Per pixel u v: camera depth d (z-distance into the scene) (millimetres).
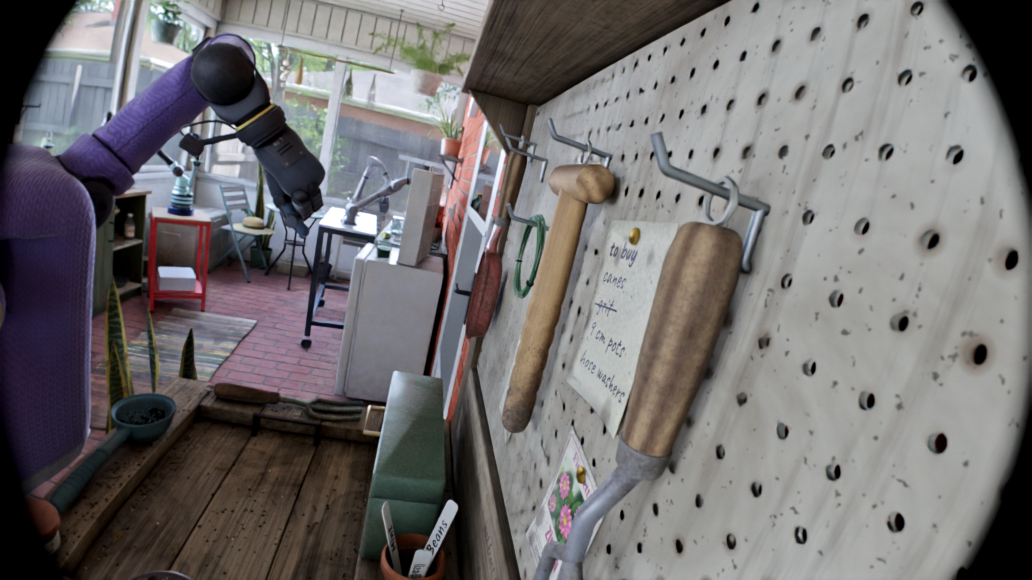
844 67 153
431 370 2468
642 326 268
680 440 215
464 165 3005
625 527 246
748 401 177
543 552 252
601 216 368
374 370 2540
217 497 624
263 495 655
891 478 115
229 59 476
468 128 3418
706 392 204
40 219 441
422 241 2456
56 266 486
